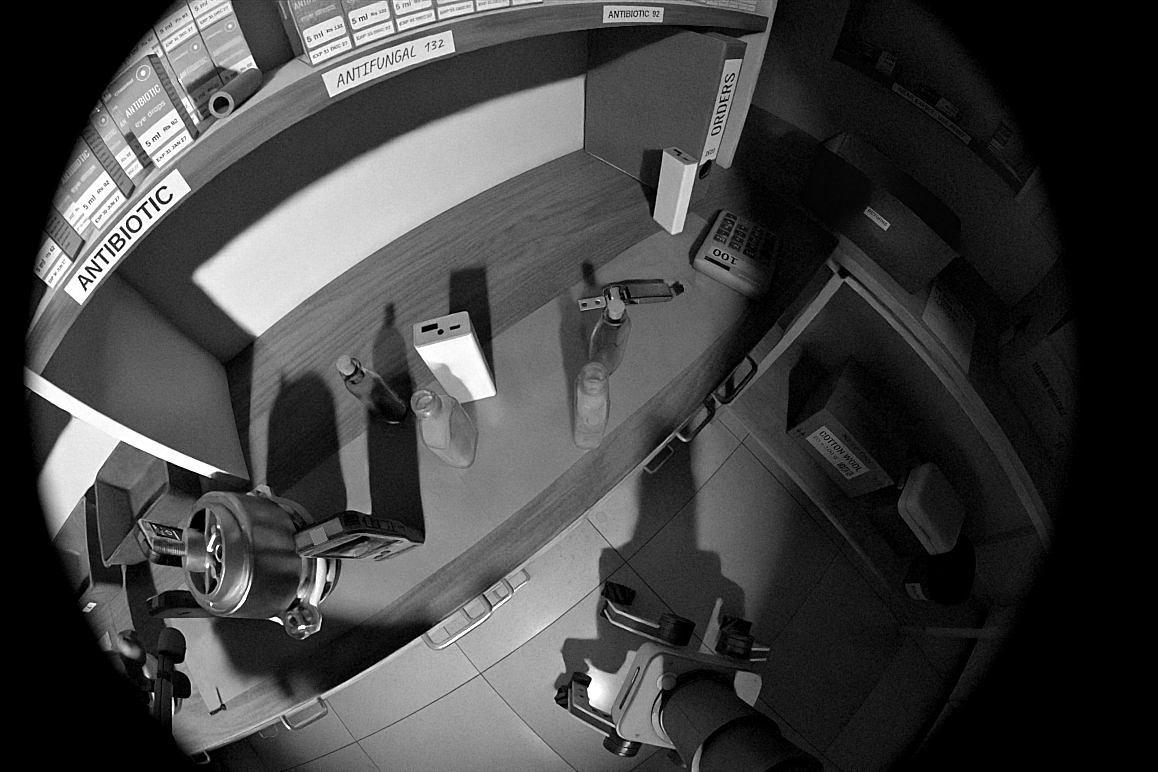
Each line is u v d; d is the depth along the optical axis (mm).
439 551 279
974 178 392
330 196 353
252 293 355
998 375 356
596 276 414
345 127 304
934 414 803
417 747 721
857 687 702
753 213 479
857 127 597
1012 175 249
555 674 870
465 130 410
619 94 415
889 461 742
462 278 421
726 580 982
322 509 294
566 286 410
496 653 904
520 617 961
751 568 991
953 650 636
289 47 195
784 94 704
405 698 812
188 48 95
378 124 328
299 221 345
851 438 794
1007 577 554
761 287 380
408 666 870
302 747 650
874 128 559
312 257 391
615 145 493
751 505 1093
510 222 468
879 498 860
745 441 1202
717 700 431
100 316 154
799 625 872
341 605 251
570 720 790
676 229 440
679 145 407
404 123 348
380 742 716
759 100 779
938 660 642
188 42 92
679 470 1168
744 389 976
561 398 344
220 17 96
